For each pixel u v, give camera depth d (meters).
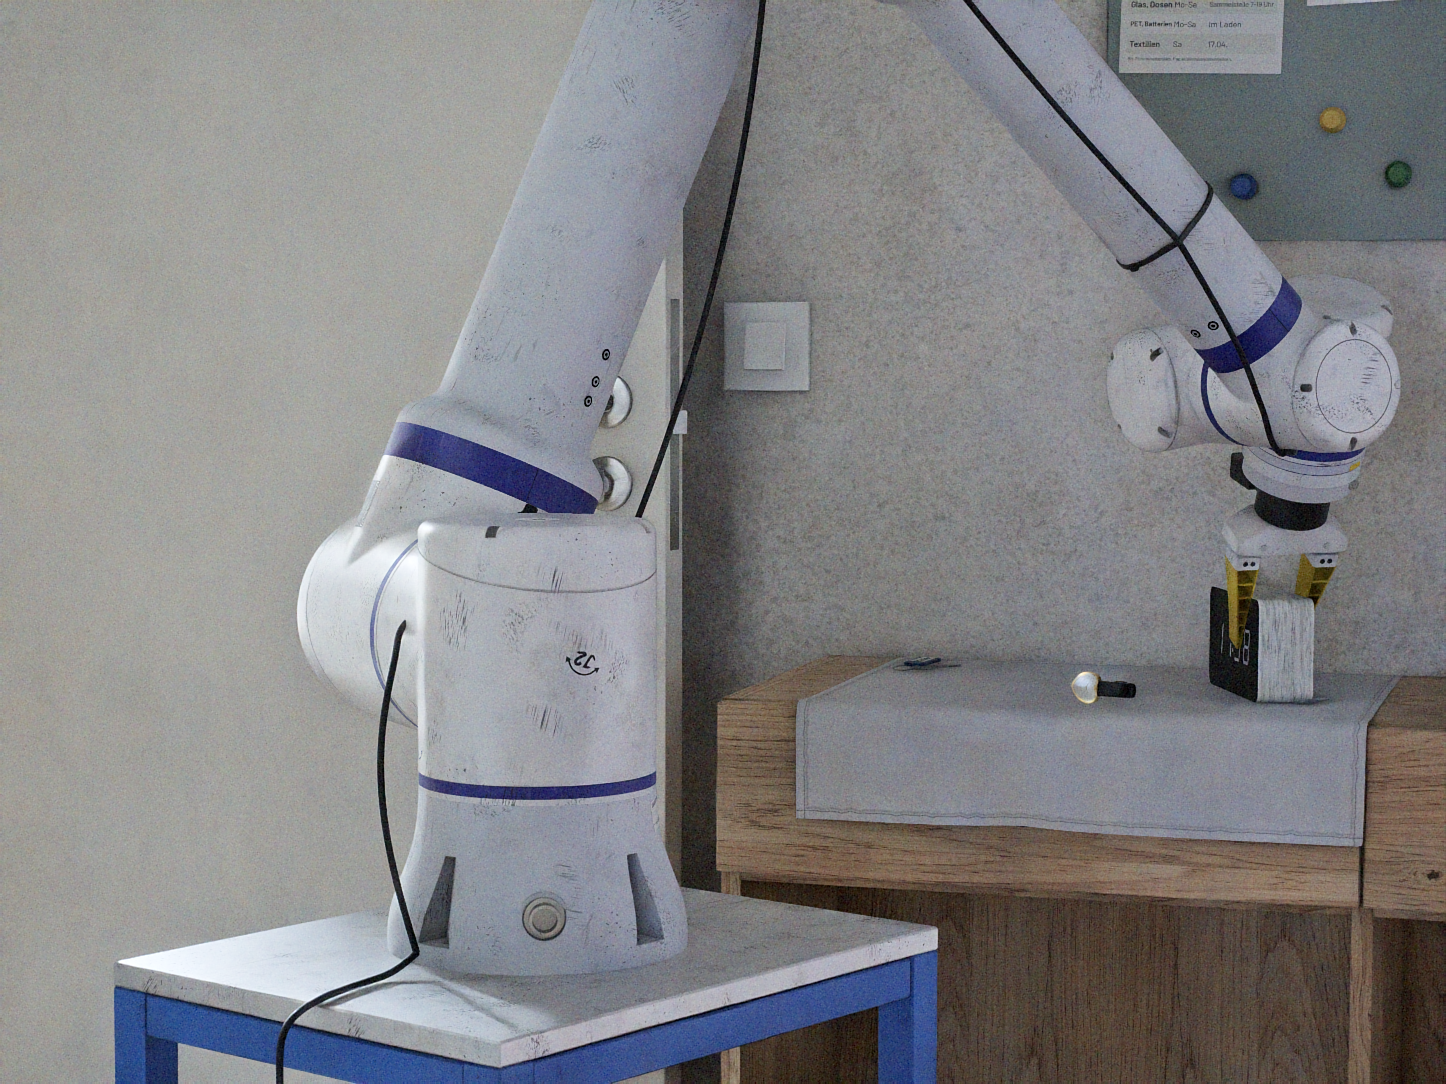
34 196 3.106
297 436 3.005
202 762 3.073
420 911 1.982
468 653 1.965
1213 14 2.831
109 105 3.064
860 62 2.942
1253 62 2.823
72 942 3.149
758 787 2.626
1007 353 2.920
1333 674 2.829
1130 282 2.881
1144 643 2.901
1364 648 2.842
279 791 3.040
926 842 2.586
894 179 2.940
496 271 2.196
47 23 3.086
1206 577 2.880
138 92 3.049
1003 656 2.942
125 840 3.115
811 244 2.969
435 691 1.988
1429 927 2.827
